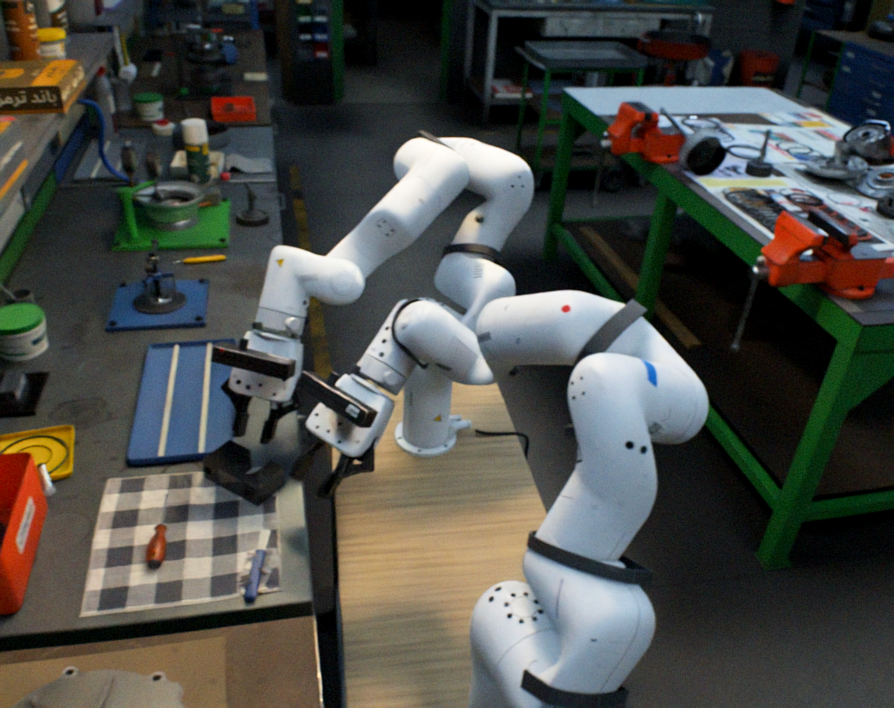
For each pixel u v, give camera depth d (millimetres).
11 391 1381
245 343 1168
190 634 1016
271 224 2121
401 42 8400
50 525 1164
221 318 1691
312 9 5796
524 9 5492
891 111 4665
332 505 1892
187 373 1506
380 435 1129
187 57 3084
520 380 3095
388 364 1119
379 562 1305
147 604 1051
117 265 1877
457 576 1288
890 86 4651
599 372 759
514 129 5937
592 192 4886
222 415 1400
